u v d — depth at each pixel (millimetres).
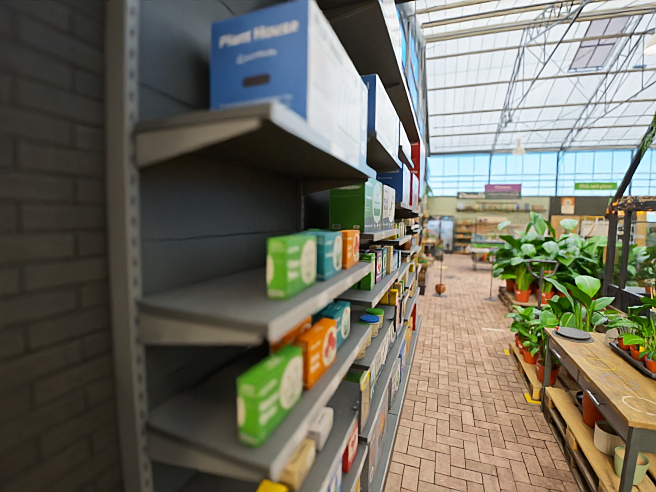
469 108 12343
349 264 1313
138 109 751
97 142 708
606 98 10699
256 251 1275
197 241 962
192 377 961
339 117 1001
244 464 661
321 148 824
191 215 934
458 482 1995
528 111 11982
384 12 1526
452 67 10536
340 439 1160
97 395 728
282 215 1470
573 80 10218
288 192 1517
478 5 6532
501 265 5771
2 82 536
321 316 1189
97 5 684
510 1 6404
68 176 654
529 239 5782
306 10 768
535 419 2646
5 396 558
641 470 1580
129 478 780
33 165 592
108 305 750
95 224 714
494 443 2358
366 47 1832
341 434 1188
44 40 593
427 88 11375
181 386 919
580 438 2000
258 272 1180
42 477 615
